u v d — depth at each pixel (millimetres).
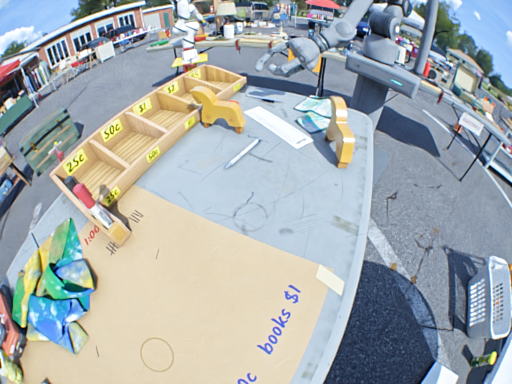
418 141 1795
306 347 232
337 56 1303
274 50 535
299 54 488
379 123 1979
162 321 258
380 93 743
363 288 926
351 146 412
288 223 368
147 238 352
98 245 338
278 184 428
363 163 467
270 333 249
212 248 340
